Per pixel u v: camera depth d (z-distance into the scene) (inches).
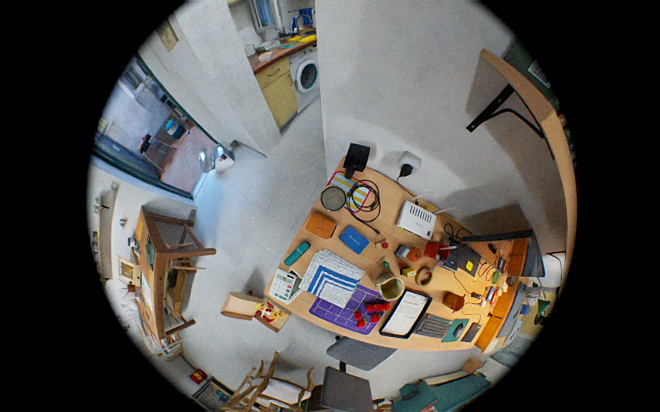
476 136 8.29
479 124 7.06
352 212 22.22
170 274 33.33
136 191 16.75
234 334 36.51
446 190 17.95
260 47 29.35
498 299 15.54
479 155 9.53
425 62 6.03
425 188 21.07
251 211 51.91
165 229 34.09
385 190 23.49
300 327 40.47
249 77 26.56
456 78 5.51
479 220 17.33
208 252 41.85
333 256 20.50
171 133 55.05
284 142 59.91
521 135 3.92
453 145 11.20
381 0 2.54
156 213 28.16
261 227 50.42
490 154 8.30
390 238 21.48
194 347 26.72
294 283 19.55
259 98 35.22
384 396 23.02
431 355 32.31
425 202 23.02
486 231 17.86
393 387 26.04
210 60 13.39
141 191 19.17
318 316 18.03
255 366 30.99
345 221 22.16
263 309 40.26
